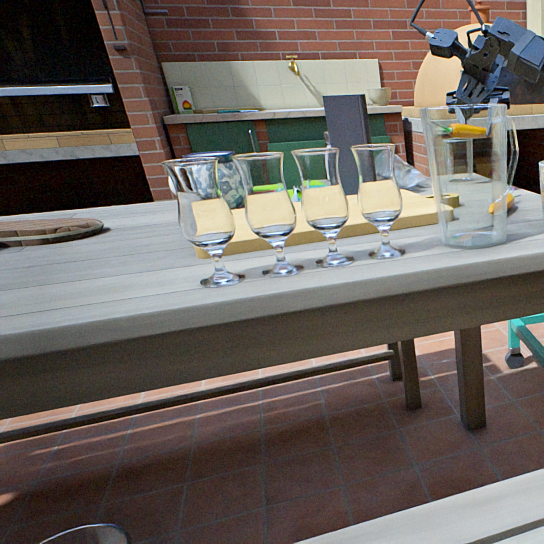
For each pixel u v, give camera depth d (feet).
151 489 4.827
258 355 2.284
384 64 12.886
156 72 10.801
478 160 13.727
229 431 5.629
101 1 8.625
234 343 2.226
